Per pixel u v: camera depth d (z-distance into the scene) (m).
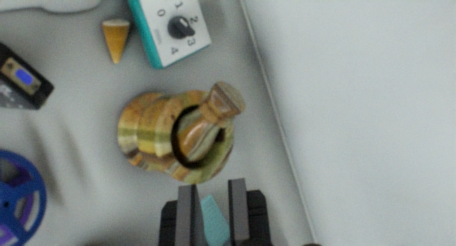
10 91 0.531
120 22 0.665
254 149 0.808
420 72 0.643
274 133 0.827
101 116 0.678
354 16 0.673
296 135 0.819
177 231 0.240
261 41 0.792
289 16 0.740
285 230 0.847
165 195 0.731
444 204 0.693
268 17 0.765
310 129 0.796
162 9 0.688
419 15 0.617
